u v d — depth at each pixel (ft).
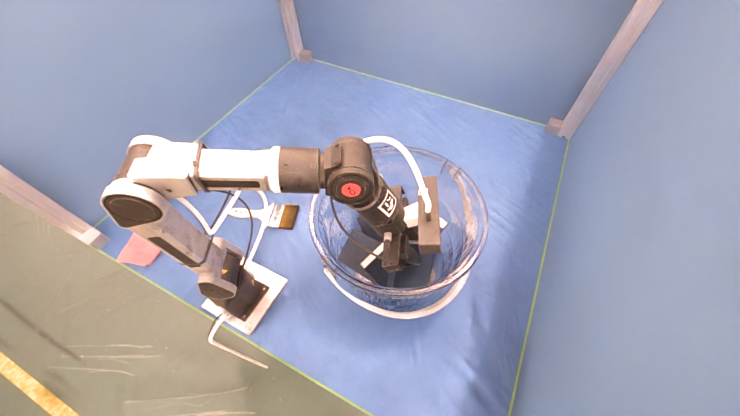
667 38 1.878
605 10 2.489
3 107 1.984
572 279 1.830
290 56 4.198
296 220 2.756
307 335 2.204
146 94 2.729
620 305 1.274
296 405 4.204
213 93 3.334
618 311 1.271
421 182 1.306
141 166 1.134
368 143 1.359
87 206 2.634
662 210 1.254
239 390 4.310
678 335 0.934
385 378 2.046
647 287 1.157
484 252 2.562
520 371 2.050
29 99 2.078
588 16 2.566
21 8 1.900
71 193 2.494
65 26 2.105
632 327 1.149
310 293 2.377
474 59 3.254
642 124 1.743
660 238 1.196
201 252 1.712
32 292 5.137
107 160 2.642
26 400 4.264
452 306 2.312
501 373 2.057
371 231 2.190
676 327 0.954
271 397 4.260
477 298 2.344
